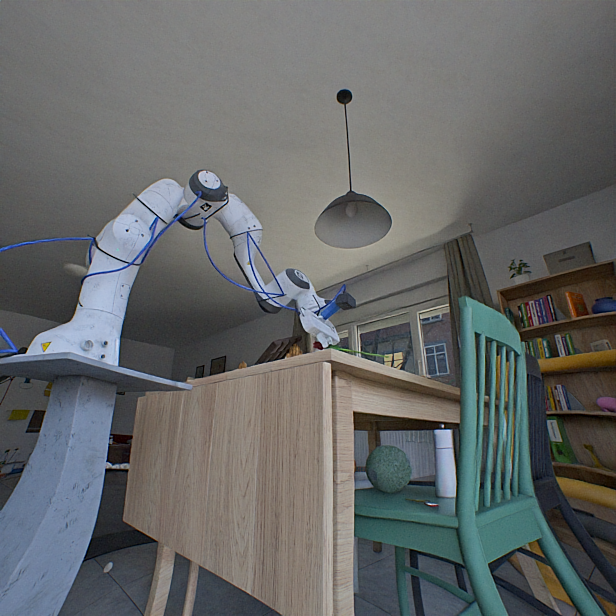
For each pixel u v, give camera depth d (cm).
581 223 271.2
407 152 241.3
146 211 88.9
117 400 668.9
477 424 64.9
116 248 76.3
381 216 167.0
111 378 69.6
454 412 109.9
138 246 78.4
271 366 71.4
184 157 249.5
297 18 161.1
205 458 75.8
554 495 113.7
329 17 160.6
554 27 175.1
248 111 212.4
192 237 350.7
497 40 173.1
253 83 193.3
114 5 165.5
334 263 395.5
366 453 350.2
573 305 237.0
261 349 547.1
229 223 107.8
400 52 173.8
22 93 207.5
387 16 160.8
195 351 709.9
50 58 188.5
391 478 85.8
